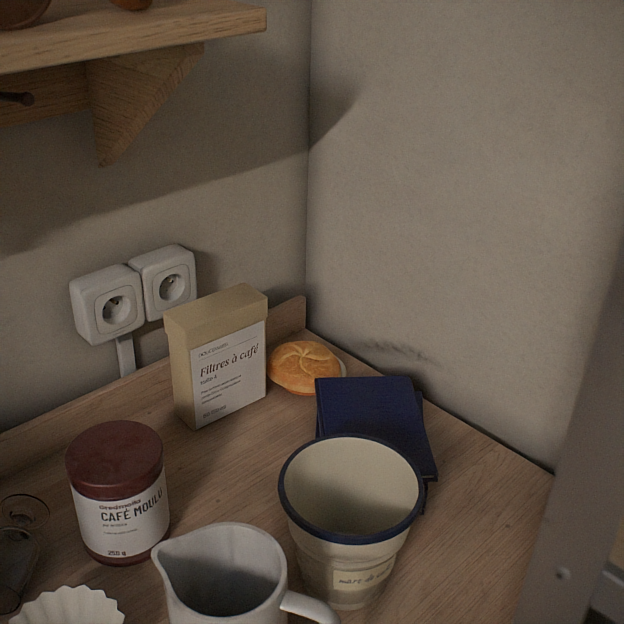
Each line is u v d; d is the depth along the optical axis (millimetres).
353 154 1030
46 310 883
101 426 796
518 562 800
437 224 961
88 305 875
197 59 653
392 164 983
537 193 833
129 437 782
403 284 1047
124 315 925
